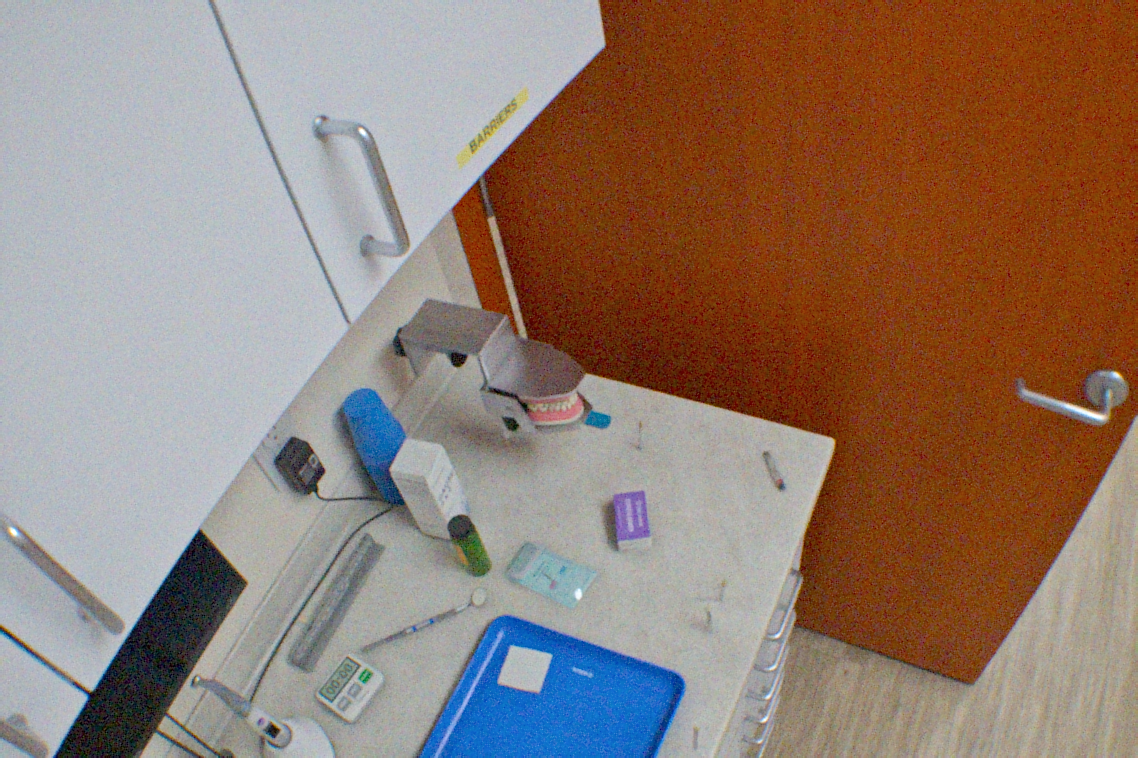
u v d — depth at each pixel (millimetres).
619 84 976
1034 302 924
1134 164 707
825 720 1753
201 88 381
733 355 1286
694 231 1122
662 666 964
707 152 1002
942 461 1235
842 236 1005
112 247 366
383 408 1037
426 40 534
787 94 878
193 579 811
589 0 716
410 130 555
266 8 398
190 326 433
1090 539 1886
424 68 544
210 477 481
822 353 1188
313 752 928
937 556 1429
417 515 1078
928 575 1487
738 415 1162
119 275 376
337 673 993
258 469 956
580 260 1277
